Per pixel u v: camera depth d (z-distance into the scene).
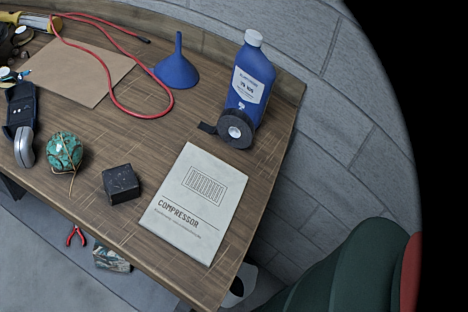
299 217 0.939
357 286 0.459
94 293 1.434
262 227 1.154
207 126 0.631
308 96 0.588
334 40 0.404
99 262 1.239
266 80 0.478
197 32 0.684
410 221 0.485
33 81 0.760
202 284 0.509
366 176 0.576
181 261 0.530
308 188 0.814
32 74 0.773
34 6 0.973
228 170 0.579
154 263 0.536
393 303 0.327
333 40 0.407
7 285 1.506
